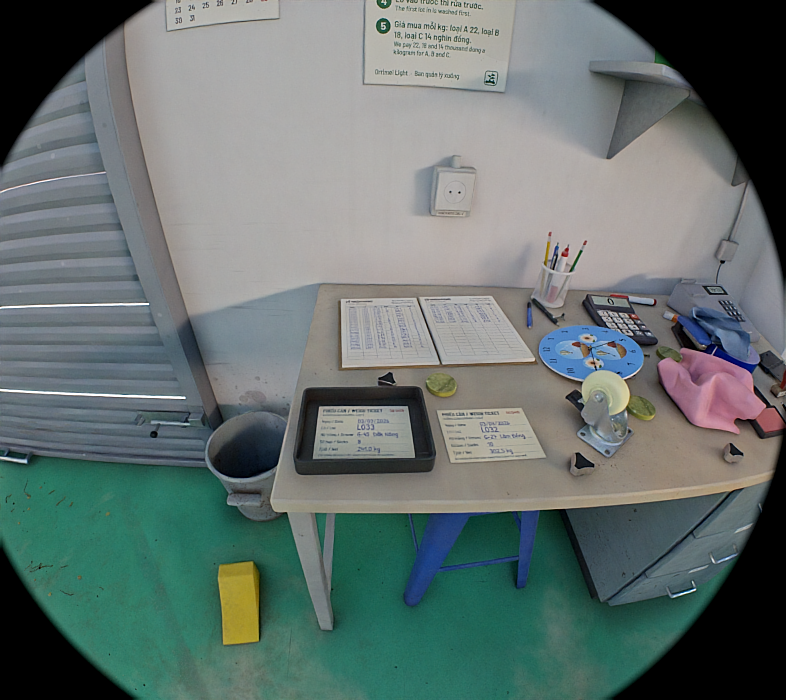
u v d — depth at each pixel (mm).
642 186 825
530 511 843
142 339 1019
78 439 1294
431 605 1008
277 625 952
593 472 514
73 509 1178
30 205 771
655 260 948
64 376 1110
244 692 810
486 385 663
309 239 916
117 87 639
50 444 1325
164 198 841
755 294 953
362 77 700
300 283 992
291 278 982
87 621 889
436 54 669
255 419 1216
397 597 1026
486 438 562
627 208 862
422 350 727
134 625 909
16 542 1035
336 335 780
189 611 961
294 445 545
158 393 1154
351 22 636
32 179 742
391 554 1130
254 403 1277
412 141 779
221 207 861
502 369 701
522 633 940
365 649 912
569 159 795
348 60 679
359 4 615
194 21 613
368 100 727
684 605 946
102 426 1247
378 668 875
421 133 768
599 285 1000
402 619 977
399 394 618
